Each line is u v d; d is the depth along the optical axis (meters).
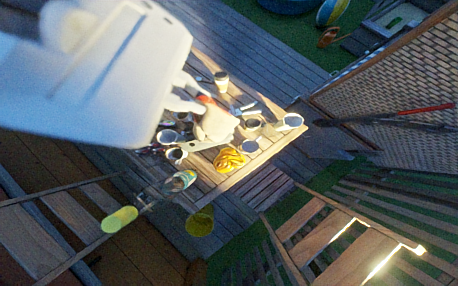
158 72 0.093
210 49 1.388
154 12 0.095
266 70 1.339
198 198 0.440
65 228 0.703
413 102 0.350
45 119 0.055
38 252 0.325
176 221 1.095
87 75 0.069
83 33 0.067
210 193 0.442
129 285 0.692
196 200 0.439
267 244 0.977
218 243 1.064
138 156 0.466
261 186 0.718
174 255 1.003
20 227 0.341
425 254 0.490
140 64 0.086
